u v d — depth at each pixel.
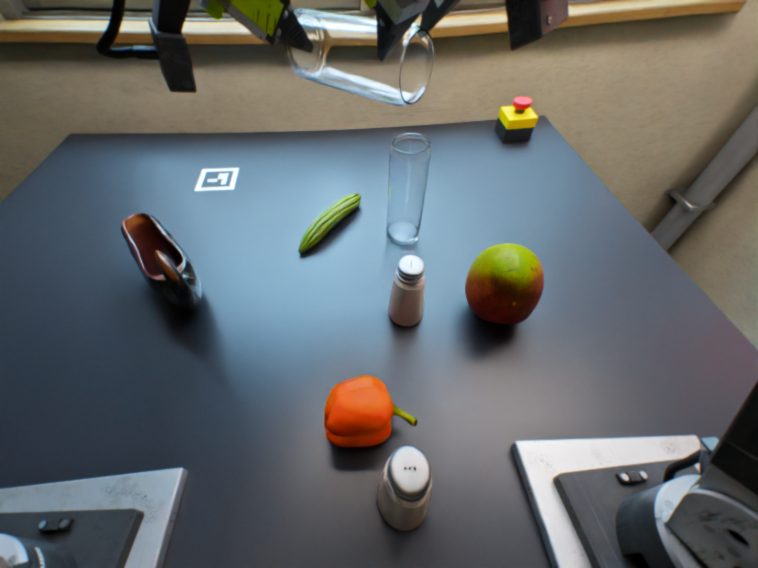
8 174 1.076
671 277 0.578
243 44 0.831
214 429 0.433
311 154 0.855
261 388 0.465
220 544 0.363
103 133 0.996
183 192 0.756
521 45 0.257
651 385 0.463
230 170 0.810
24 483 0.405
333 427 0.372
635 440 0.404
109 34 0.289
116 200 0.737
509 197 0.726
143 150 0.865
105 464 0.414
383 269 0.602
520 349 0.497
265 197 0.743
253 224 0.686
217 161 0.835
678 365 0.480
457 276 0.588
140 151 0.862
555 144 0.852
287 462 0.407
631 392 0.457
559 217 0.680
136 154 0.853
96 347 0.513
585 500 0.354
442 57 0.898
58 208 0.720
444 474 0.397
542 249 0.625
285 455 0.412
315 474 0.399
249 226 0.682
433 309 0.544
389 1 0.259
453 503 0.380
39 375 0.488
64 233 0.672
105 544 0.340
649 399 0.451
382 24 0.274
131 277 0.599
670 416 0.438
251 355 0.497
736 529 0.235
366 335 0.515
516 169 0.791
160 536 0.355
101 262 0.623
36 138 1.002
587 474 0.368
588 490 0.360
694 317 0.528
